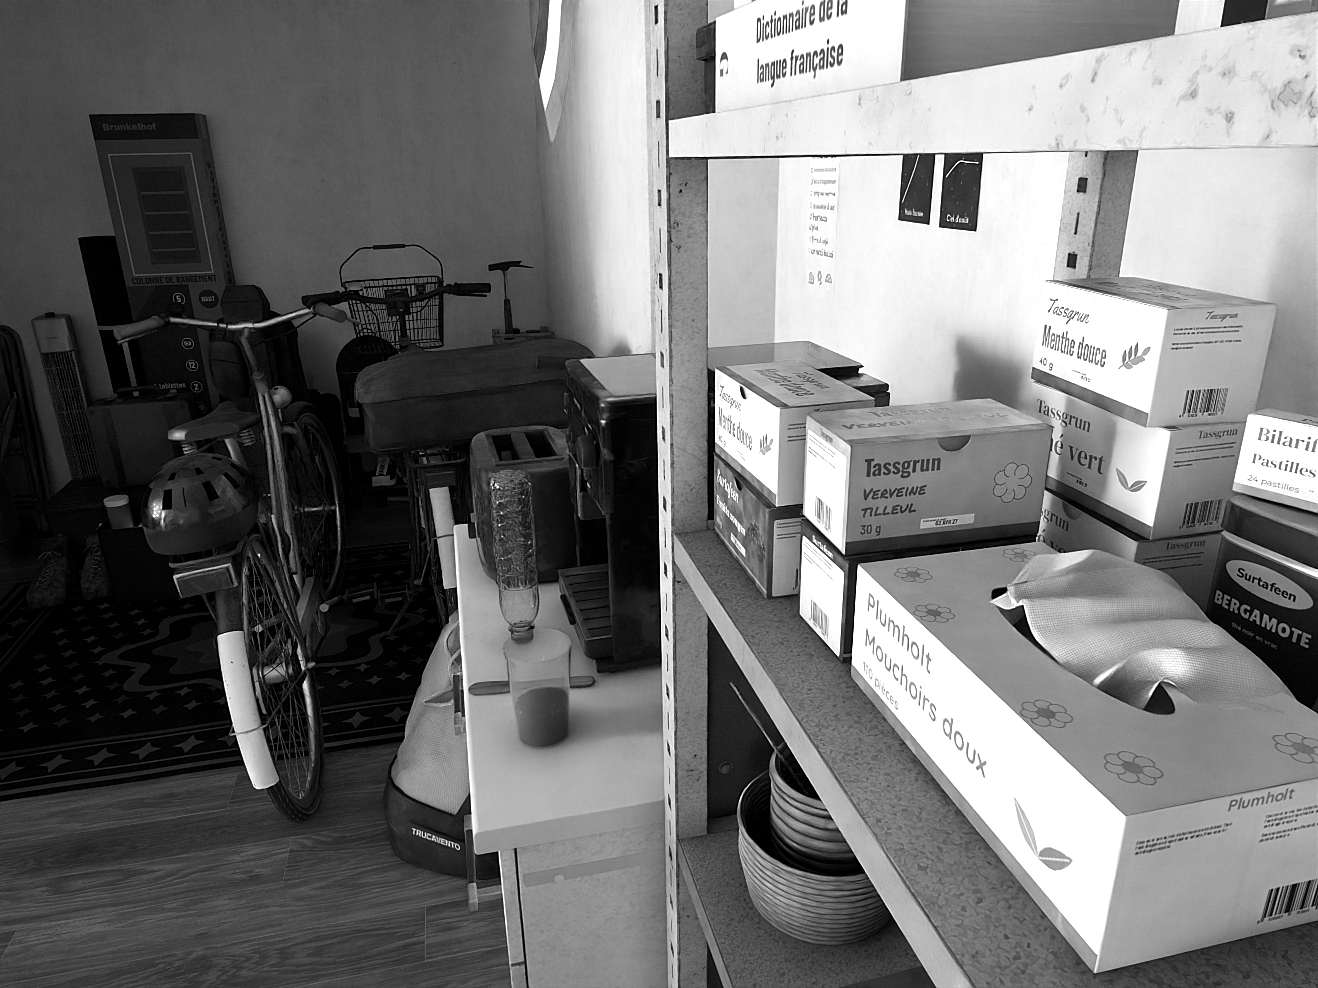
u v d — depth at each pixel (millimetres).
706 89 627
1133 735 365
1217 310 514
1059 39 393
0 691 2709
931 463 531
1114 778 340
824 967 731
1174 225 954
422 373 2164
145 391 3806
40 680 2762
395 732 2475
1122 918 339
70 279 3723
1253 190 858
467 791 1898
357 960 1776
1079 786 344
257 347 3369
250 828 2135
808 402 604
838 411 581
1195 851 336
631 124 2116
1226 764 347
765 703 559
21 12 3395
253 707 1783
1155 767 346
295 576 2592
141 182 3509
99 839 2110
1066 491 622
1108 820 330
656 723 1037
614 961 976
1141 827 325
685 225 678
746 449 661
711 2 1874
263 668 2118
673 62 638
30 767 2362
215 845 2084
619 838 922
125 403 3508
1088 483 600
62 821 2171
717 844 864
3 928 1868
